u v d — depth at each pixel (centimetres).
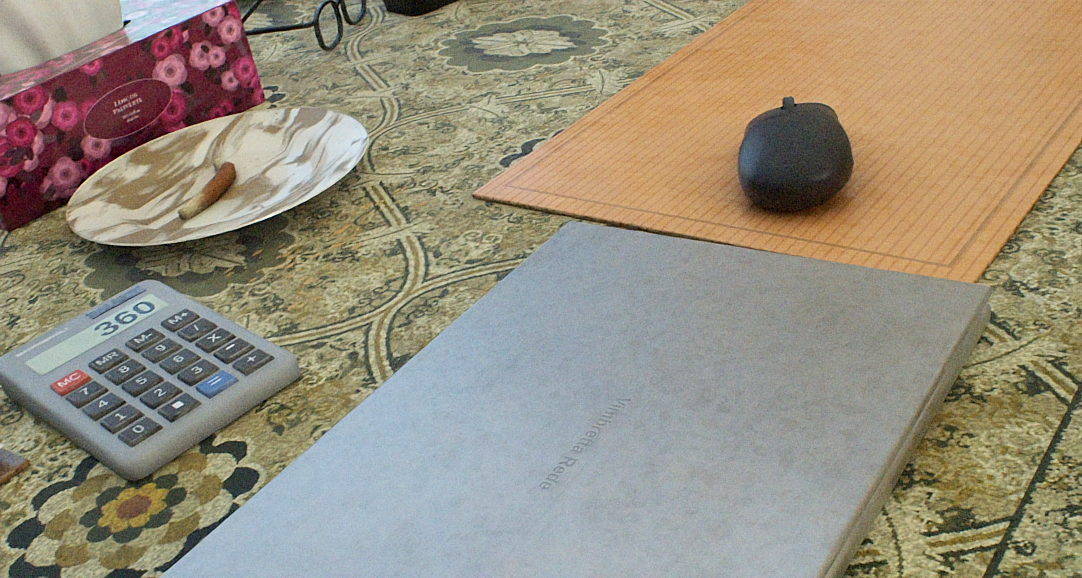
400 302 64.4
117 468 54.3
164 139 87.2
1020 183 63.0
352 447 50.2
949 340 49.3
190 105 91.6
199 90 91.9
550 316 56.5
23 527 52.9
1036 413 47.6
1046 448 45.8
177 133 87.8
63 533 52.0
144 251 75.9
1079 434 46.1
